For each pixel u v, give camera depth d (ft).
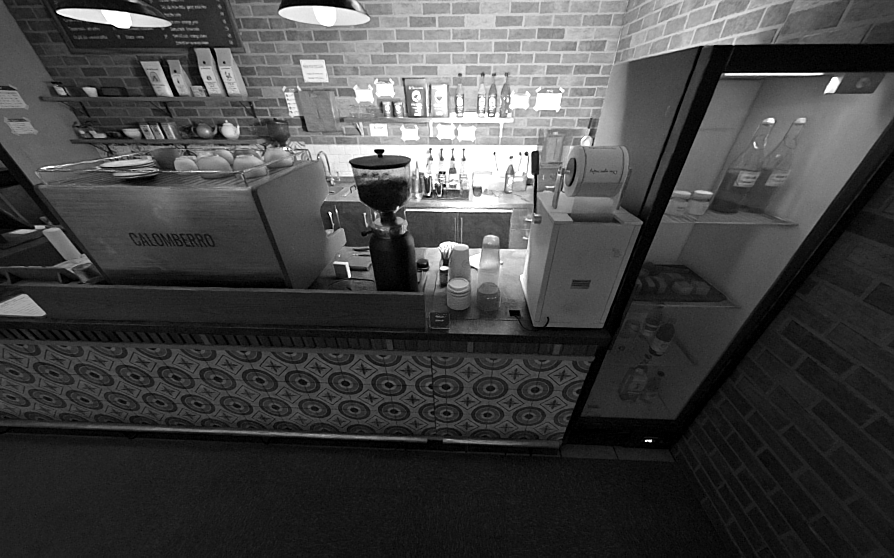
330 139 9.234
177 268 3.504
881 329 2.695
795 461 3.364
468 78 8.210
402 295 3.282
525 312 3.816
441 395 4.475
